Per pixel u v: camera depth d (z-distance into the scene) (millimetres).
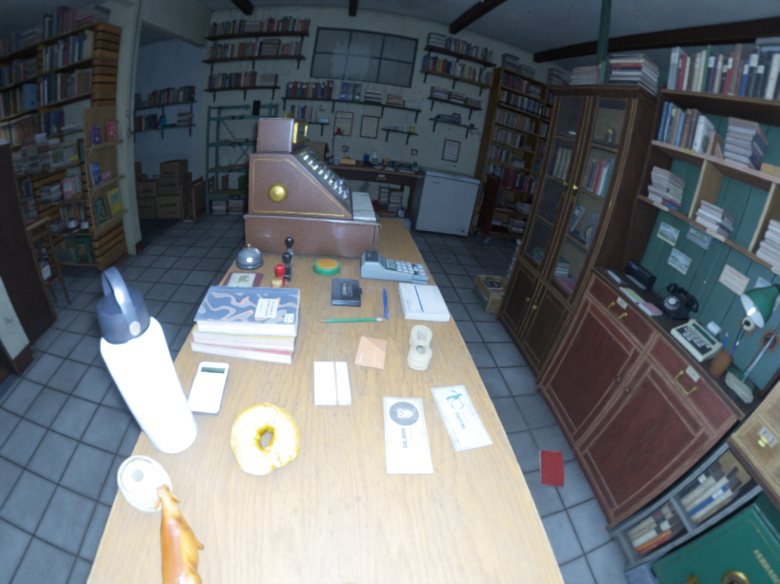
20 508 517
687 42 1196
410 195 3947
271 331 562
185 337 1865
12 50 988
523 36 3038
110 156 2048
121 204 2377
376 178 3798
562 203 1782
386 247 1145
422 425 493
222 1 2534
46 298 1471
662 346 958
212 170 3720
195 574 182
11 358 991
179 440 351
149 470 272
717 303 906
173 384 334
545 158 1934
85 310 1805
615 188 1302
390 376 588
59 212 2082
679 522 678
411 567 278
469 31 3391
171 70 3127
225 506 308
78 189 1936
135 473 267
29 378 1083
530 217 2167
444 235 4428
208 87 3273
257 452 363
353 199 1140
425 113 4052
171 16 2009
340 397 510
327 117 3950
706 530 514
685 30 1156
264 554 265
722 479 528
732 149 636
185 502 293
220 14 2833
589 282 1490
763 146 536
